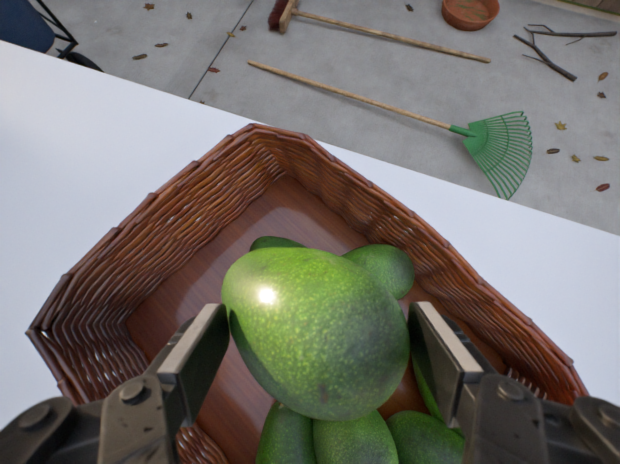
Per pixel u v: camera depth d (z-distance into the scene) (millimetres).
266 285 98
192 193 257
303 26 1507
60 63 411
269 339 86
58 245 322
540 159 1257
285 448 210
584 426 54
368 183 235
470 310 256
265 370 88
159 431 54
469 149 1194
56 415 58
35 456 51
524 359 236
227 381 276
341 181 262
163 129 377
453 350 75
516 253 328
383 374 82
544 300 311
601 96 1379
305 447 214
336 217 335
